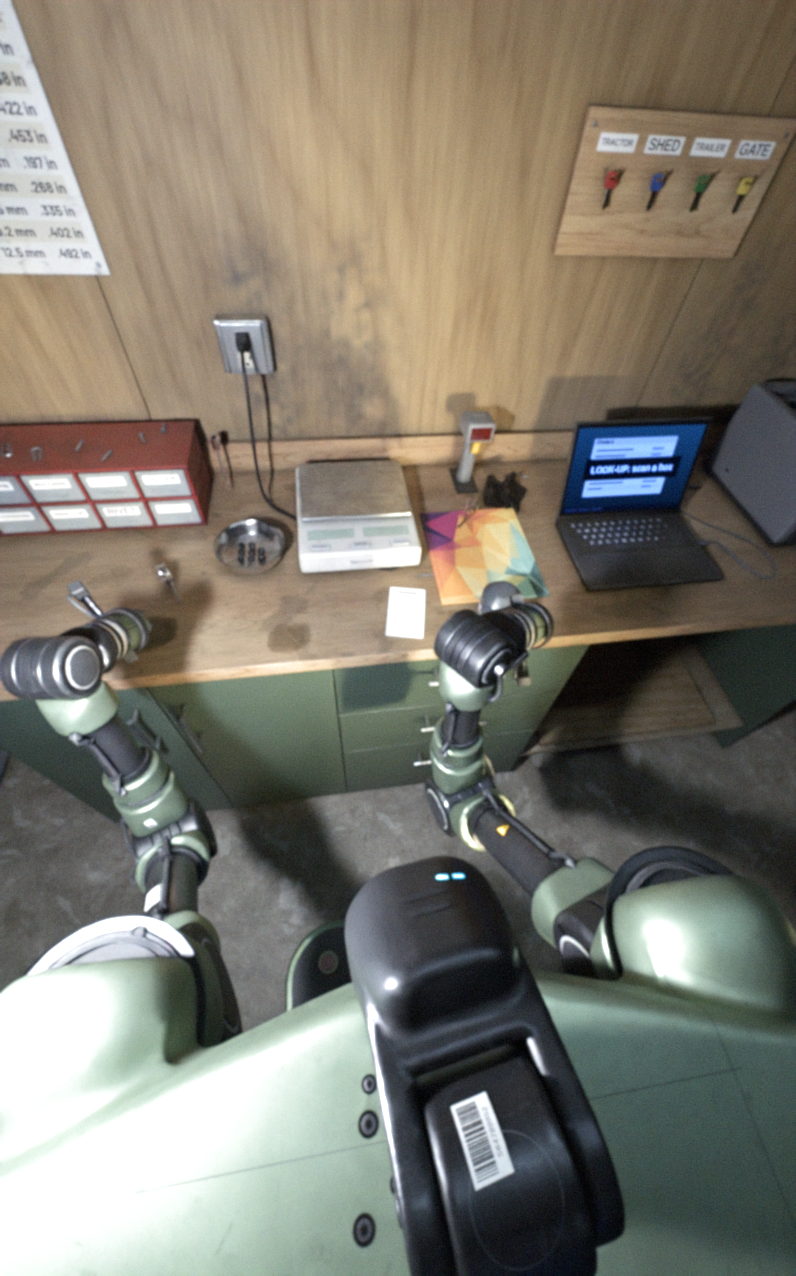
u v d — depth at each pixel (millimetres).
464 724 662
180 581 1020
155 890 580
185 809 730
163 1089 263
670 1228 239
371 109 780
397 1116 148
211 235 875
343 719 1168
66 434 1034
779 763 1871
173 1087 262
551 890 528
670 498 1194
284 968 1402
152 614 966
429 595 1038
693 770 1834
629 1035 282
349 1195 239
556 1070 156
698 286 1070
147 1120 250
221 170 810
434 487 1254
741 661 1764
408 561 1059
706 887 350
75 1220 229
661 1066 274
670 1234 238
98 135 758
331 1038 273
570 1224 130
